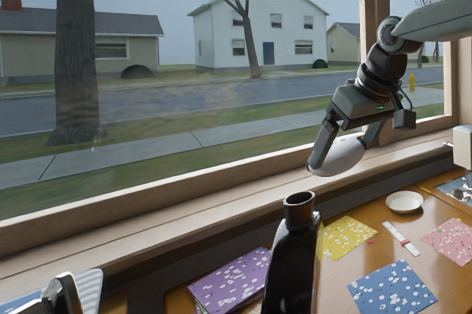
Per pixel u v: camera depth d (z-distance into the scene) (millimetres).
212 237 802
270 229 894
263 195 849
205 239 794
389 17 432
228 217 755
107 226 772
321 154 457
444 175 1141
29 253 706
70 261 663
